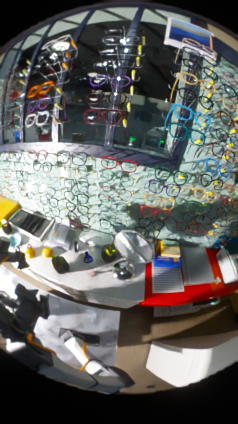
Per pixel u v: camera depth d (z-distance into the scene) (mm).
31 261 519
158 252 726
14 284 357
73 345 155
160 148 2893
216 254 765
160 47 494
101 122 3170
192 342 325
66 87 1717
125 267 595
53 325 272
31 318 103
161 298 503
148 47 535
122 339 598
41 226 733
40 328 222
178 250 712
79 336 224
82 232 782
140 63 934
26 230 676
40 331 205
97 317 386
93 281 544
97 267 623
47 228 732
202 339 331
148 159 507
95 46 533
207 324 651
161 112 2840
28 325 80
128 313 873
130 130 3239
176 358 192
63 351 153
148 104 2755
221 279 579
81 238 739
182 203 637
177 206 651
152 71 1120
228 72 200
